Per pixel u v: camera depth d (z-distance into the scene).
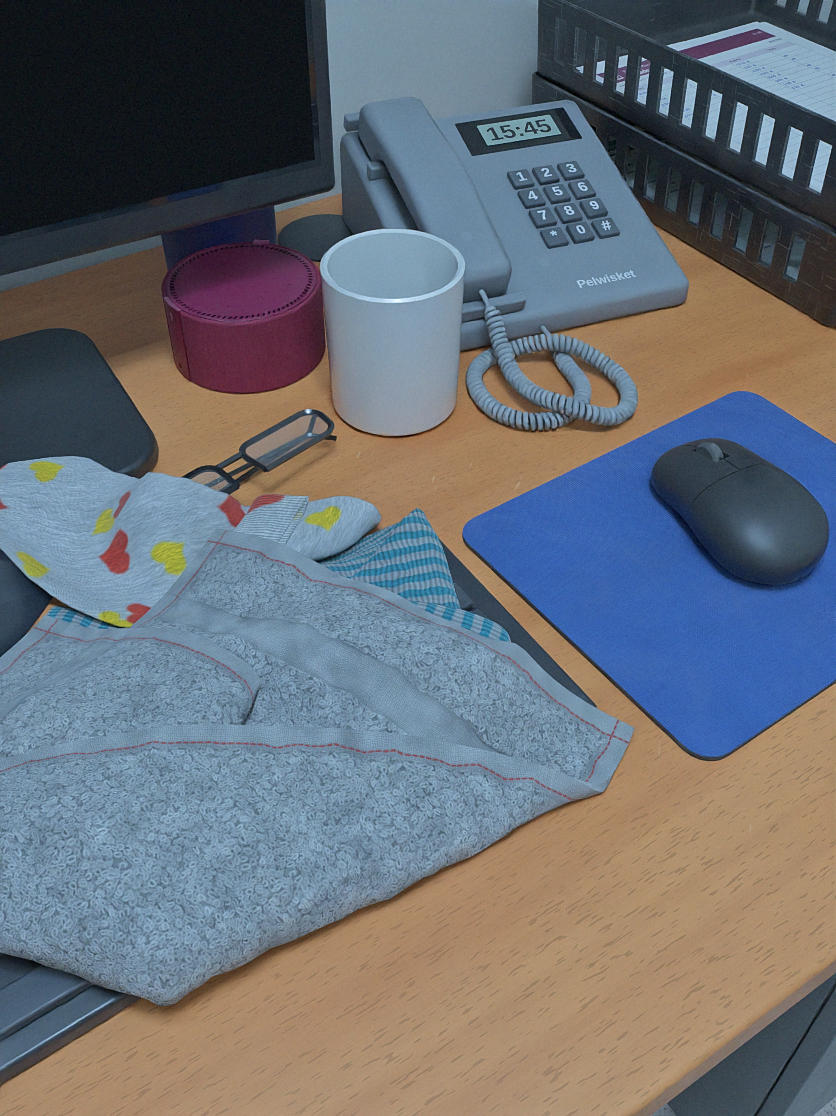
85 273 0.794
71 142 0.557
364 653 0.469
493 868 0.451
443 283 0.648
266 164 0.620
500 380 0.699
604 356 0.693
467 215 0.706
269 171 0.624
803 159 0.703
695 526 0.572
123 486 0.599
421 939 0.429
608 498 0.611
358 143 0.783
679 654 0.529
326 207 0.867
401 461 0.640
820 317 0.742
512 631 0.526
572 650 0.536
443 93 0.927
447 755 0.453
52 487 0.597
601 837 0.462
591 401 0.683
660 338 0.734
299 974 0.419
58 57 0.529
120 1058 0.396
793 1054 0.859
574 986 0.416
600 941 0.429
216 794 0.421
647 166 0.825
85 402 0.658
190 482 0.570
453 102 0.938
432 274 0.652
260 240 0.720
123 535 0.571
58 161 0.560
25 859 0.391
